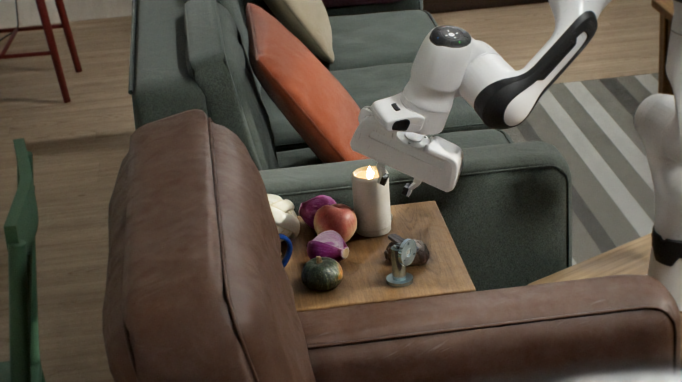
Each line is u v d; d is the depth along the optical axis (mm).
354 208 2712
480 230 2931
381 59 4142
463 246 2941
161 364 1551
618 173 4324
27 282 2118
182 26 3288
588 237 3929
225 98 2937
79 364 3480
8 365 2567
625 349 2347
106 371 3439
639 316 2343
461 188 2895
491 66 2424
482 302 2357
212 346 1550
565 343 2328
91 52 5858
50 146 4882
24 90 5461
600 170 4354
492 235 2941
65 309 3754
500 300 2359
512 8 6031
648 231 3938
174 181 1865
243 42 3527
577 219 4041
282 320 1735
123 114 5133
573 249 3867
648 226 3967
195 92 2909
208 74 2919
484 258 2961
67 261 4026
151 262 1660
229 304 1581
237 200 1855
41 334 3635
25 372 2159
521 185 2908
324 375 2300
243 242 1747
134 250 1709
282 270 1902
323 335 2307
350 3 4591
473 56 2437
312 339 2303
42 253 4086
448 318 2327
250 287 1633
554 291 2375
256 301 1614
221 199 1840
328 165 2954
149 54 3106
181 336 1551
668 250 2694
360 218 2703
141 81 2945
